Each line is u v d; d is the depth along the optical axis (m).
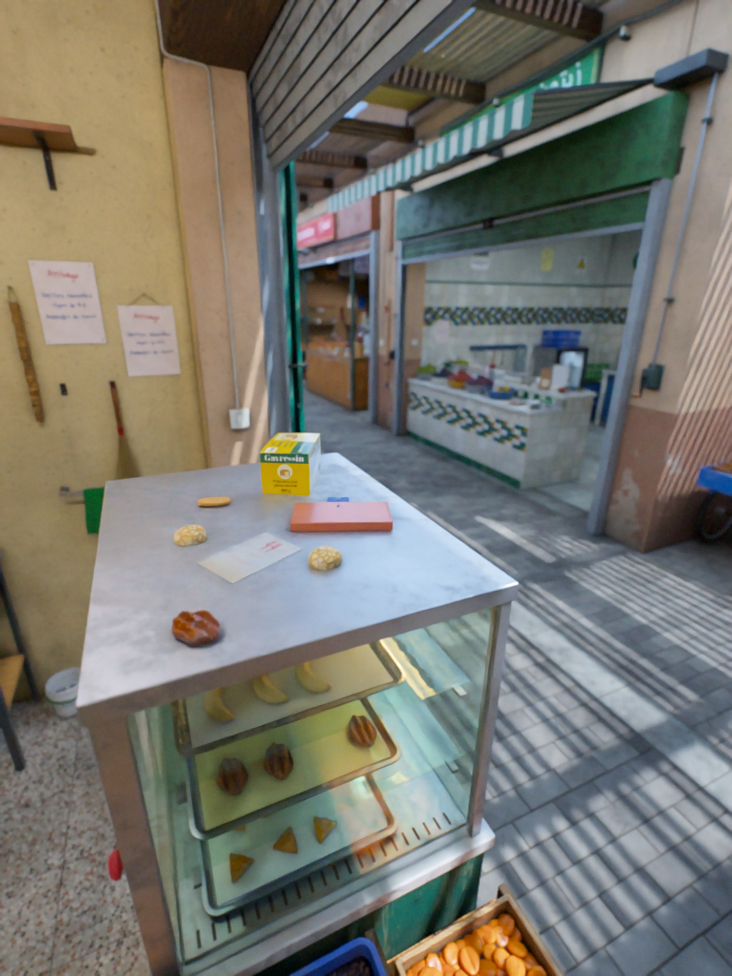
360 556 0.750
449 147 3.365
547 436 4.812
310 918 0.749
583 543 3.817
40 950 1.400
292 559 0.740
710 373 3.294
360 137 5.875
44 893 1.535
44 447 1.977
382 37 1.025
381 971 0.679
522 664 2.525
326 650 0.575
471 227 4.777
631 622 2.866
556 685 2.387
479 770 0.805
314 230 8.384
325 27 1.201
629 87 3.057
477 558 0.745
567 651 2.628
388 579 0.687
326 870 0.802
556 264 7.157
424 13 0.887
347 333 12.594
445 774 0.980
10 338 1.815
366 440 6.694
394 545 0.785
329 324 12.320
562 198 3.690
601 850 1.664
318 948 0.770
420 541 0.798
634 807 1.806
